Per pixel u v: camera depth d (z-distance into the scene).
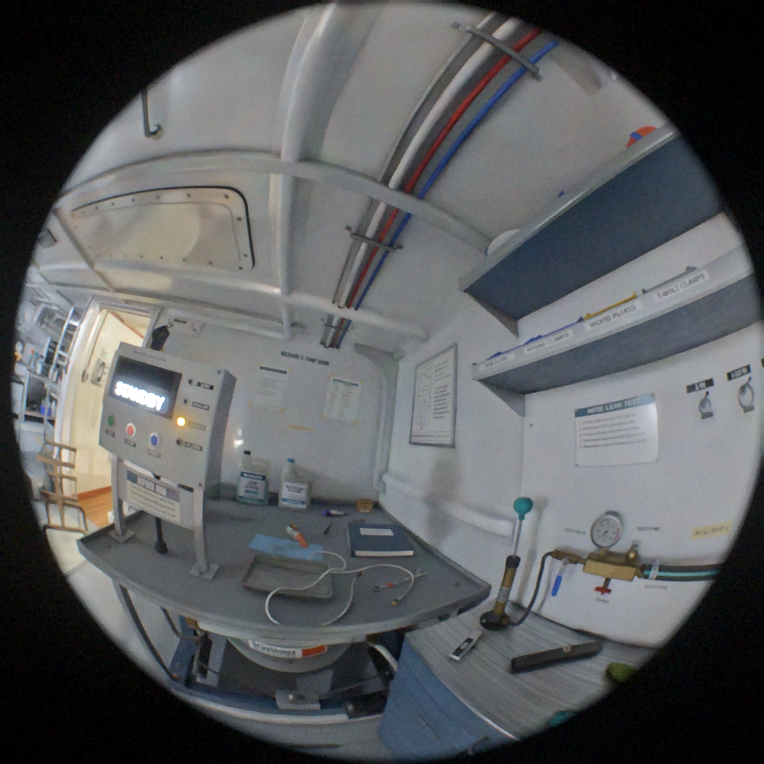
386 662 0.413
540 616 0.241
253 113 0.178
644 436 0.219
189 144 0.177
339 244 0.649
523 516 0.353
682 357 0.154
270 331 1.313
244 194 0.412
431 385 1.058
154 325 0.930
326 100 0.192
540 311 0.525
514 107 0.159
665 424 0.179
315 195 0.459
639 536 0.154
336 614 0.319
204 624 0.181
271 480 1.127
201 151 0.219
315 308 0.973
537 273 0.407
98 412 0.826
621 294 0.289
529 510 0.345
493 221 0.485
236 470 1.050
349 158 0.353
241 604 0.249
